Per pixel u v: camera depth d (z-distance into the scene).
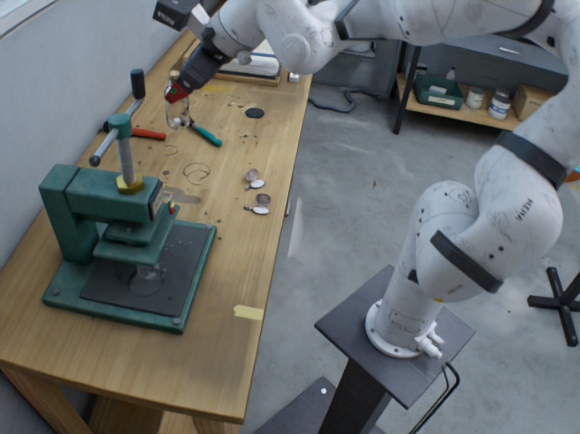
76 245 0.791
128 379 0.702
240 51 0.586
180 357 0.743
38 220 0.932
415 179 2.652
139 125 1.222
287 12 0.514
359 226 2.318
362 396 0.900
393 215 2.403
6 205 0.818
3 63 0.721
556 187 0.474
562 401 1.663
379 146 2.864
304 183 2.523
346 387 0.933
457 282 0.513
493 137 3.126
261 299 0.847
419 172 2.707
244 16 0.542
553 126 0.451
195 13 0.582
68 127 1.019
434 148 2.920
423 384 0.715
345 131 2.950
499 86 3.207
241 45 0.579
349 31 0.591
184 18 0.567
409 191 2.564
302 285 2.014
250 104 1.349
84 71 1.039
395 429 1.563
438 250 0.509
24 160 0.859
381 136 2.952
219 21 0.565
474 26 0.445
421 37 0.477
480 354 1.821
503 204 0.452
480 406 1.644
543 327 1.943
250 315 0.819
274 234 0.971
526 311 2.006
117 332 0.762
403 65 3.221
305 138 2.845
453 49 3.070
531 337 1.898
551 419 1.602
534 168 0.470
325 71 3.342
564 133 0.443
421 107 2.864
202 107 1.315
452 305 2.002
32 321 0.752
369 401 0.888
